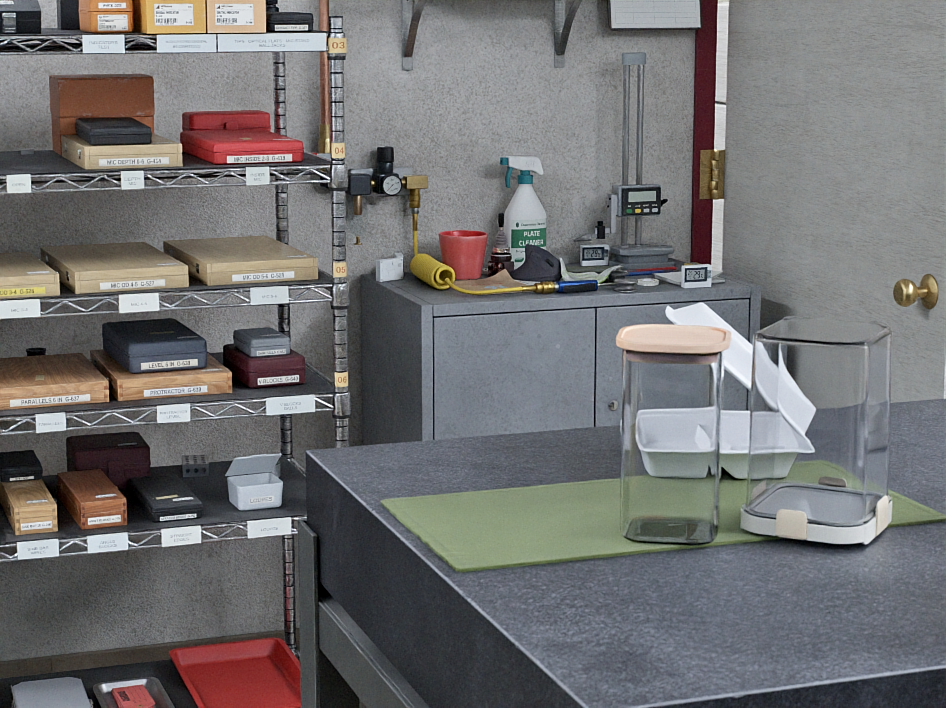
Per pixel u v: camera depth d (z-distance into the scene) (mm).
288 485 3691
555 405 3931
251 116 3666
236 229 4105
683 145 4413
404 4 4131
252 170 3334
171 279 3358
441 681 1884
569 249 4367
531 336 3885
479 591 1813
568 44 4276
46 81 3919
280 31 3323
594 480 2201
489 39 4214
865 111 3783
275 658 3907
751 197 4301
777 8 4125
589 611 1755
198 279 3444
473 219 4278
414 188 4168
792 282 4131
